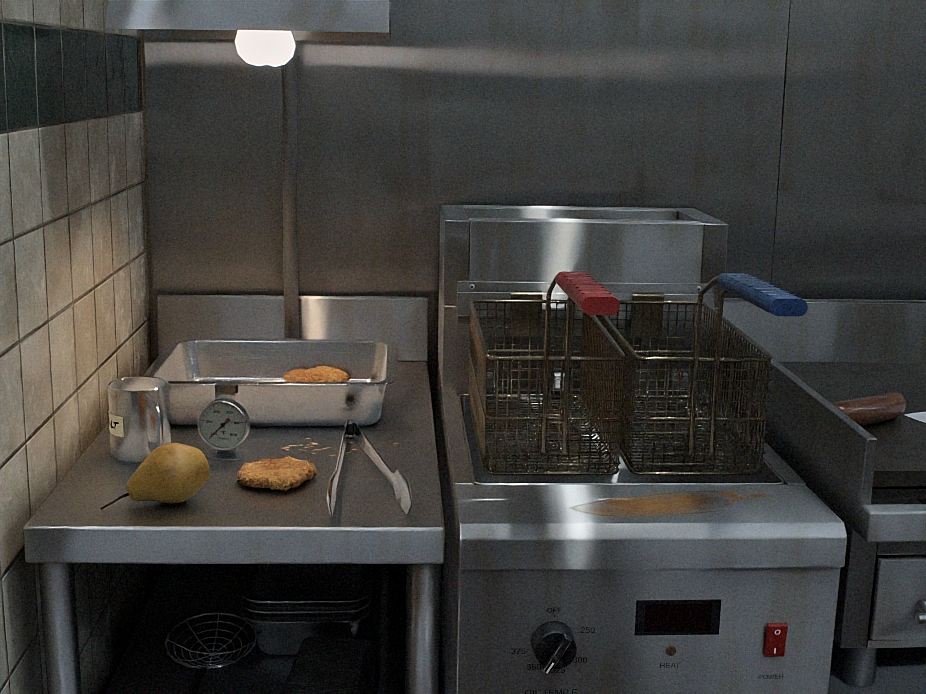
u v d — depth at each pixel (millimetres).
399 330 1915
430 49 1862
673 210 1871
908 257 1971
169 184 1886
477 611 1258
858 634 1320
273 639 1647
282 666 1632
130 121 1778
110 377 1668
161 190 1887
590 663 1278
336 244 1919
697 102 1900
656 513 1278
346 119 1878
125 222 1753
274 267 1922
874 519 1248
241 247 1913
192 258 1912
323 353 1768
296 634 1646
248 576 1693
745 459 1412
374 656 1541
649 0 1863
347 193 1903
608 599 1263
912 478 1396
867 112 1916
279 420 1554
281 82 1861
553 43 1869
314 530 1220
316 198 1902
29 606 1295
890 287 1980
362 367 1772
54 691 1269
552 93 1886
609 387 1487
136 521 1225
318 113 1874
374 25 1295
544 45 1869
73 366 1474
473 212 1855
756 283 1190
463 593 1253
